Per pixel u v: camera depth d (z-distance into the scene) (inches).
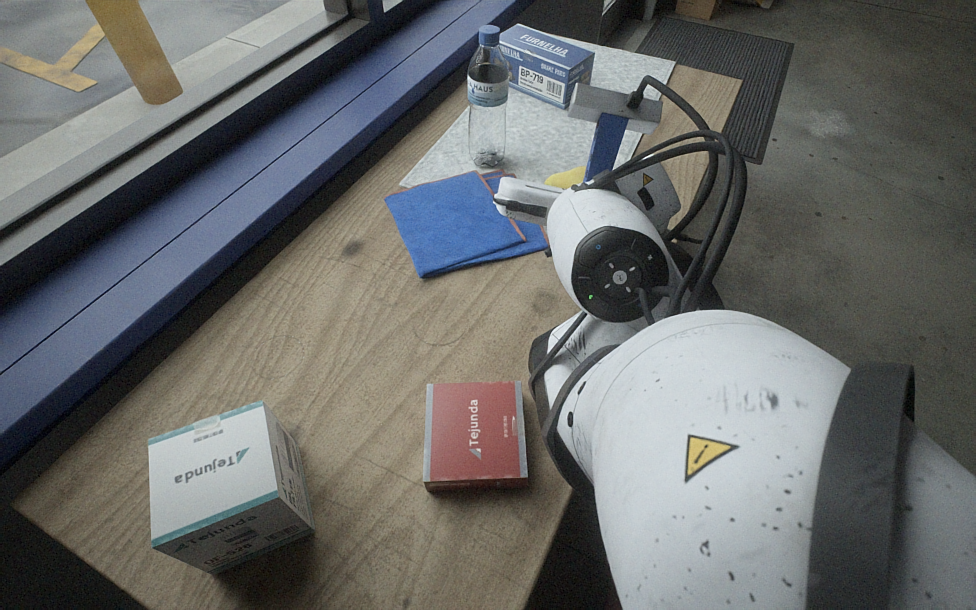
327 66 35.26
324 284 26.76
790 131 84.03
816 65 97.80
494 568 18.55
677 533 4.69
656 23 108.00
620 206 15.29
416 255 27.34
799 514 4.21
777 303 61.58
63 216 24.31
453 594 18.02
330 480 20.44
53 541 25.99
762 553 4.21
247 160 29.74
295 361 23.84
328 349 24.27
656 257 14.01
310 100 33.78
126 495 19.99
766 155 79.89
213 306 29.73
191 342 24.43
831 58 99.58
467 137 34.78
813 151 80.69
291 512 17.09
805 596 4.02
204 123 29.20
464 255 27.62
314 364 23.75
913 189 75.18
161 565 18.48
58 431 24.05
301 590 18.04
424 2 42.33
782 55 99.88
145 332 23.15
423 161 33.08
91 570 28.87
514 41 36.92
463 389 21.59
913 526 4.03
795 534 4.16
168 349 27.99
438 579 18.31
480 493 20.20
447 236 28.53
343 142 30.94
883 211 72.09
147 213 26.86
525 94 38.23
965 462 49.62
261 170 29.21
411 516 19.63
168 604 17.73
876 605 3.64
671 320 9.06
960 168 78.43
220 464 16.54
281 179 28.71
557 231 16.68
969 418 52.51
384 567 18.52
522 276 27.26
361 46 37.55
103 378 24.52
